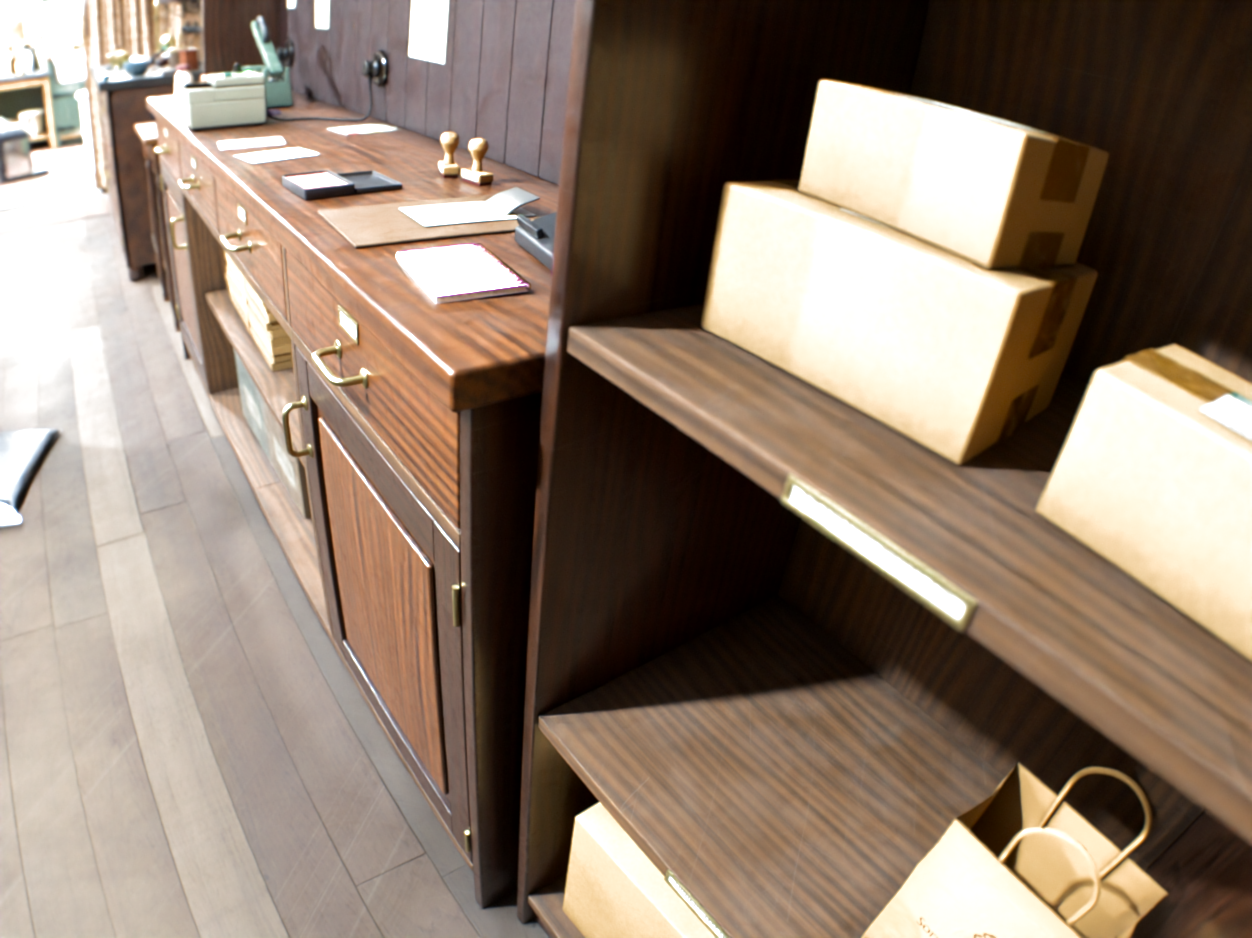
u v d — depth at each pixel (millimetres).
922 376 425
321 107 1747
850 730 775
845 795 702
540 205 988
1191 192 466
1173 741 255
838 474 400
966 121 379
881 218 447
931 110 395
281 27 2046
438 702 895
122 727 1196
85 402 2115
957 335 400
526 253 796
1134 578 344
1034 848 502
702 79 490
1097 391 344
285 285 981
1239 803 233
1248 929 275
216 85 1361
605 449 618
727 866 627
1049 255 424
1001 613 315
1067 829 475
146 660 1337
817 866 632
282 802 1141
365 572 998
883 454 425
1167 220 487
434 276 690
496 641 742
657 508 703
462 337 593
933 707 793
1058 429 489
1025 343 406
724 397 462
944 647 765
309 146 1263
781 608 934
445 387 553
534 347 590
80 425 2002
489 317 633
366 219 848
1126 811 617
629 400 607
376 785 1203
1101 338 557
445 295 651
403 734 1112
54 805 1033
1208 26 414
